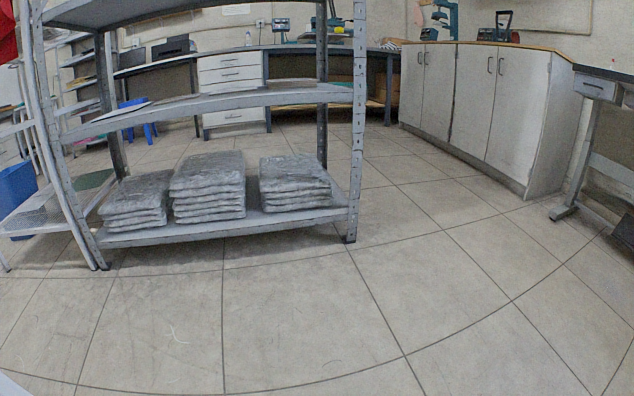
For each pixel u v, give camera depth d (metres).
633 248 0.493
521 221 0.922
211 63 1.768
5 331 0.357
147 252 0.803
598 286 0.502
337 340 0.542
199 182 0.715
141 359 0.445
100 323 0.506
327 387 0.435
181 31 2.128
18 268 0.601
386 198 1.138
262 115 2.067
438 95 1.666
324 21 0.853
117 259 0.753
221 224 0.758
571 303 0.488
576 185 0.846
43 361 0.341
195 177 0.740
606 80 0.484
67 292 0.571
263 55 1.860
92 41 1.824
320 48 0.903
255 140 1.985
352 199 0.788
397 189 1.215
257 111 2.041
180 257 0.793
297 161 0.956
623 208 0.723
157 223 0.734
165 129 2.559
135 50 1.939
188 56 1.808
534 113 0.915
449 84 1.521
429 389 0.401
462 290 0.640
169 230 0.724
